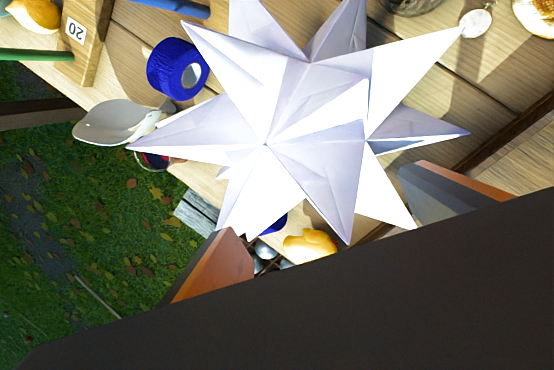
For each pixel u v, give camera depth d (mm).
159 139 237
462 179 70
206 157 269
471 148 365
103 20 470
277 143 238
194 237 1728
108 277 2211
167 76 383
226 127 248
